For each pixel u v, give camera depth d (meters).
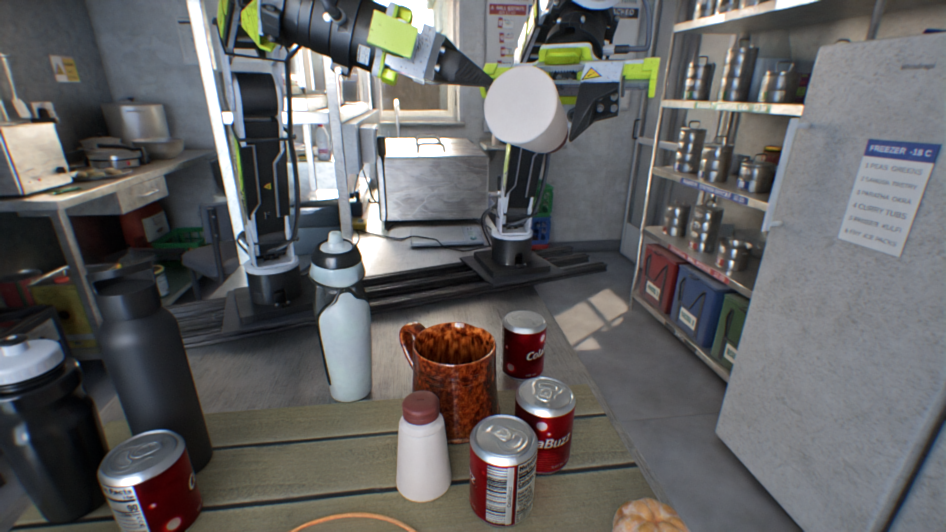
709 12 2.148
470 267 1.051
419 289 0.975
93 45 2.906
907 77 1.057
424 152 1.489
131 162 2.437
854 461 1.230
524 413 0.487
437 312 0.887
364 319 0.593
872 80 1.137
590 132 3.594
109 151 2.498
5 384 0.389
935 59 1.000
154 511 0.407
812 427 1.357
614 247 4.000
